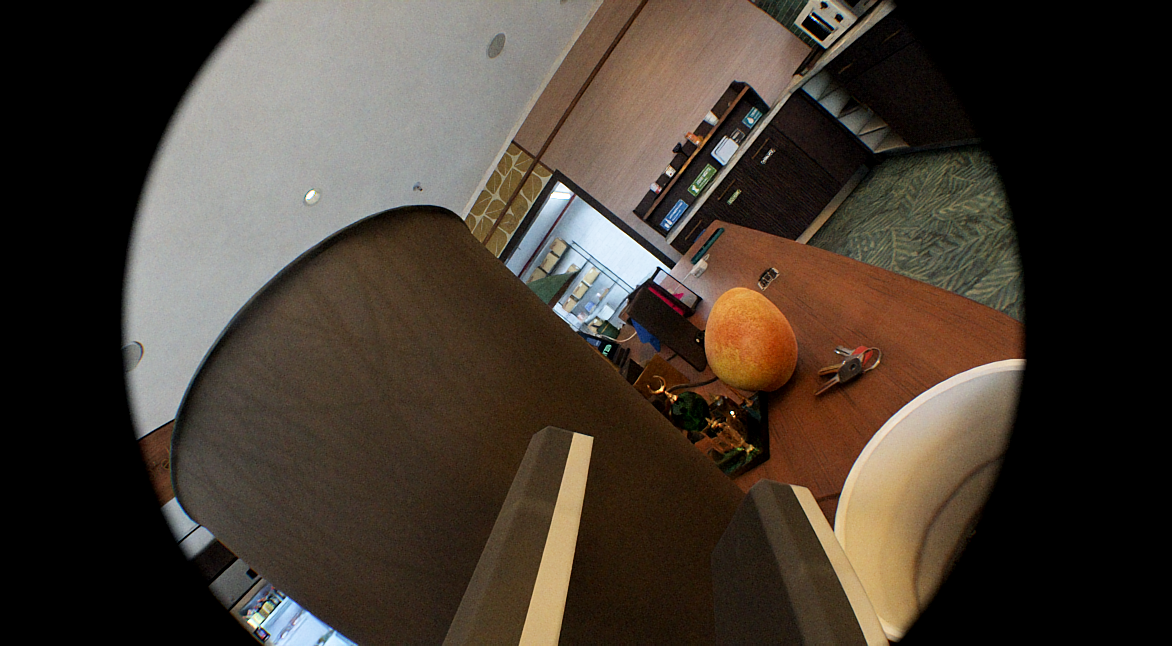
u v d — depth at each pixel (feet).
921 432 0.415
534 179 12.857
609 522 0.427
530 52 10.037
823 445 0.988
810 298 1.591
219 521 0.370
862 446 0.868
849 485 0.420
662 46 10.929
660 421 0.603
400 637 0.385
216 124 4.403
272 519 0.350
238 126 4.746
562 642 0.390
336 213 7.964
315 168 6.617
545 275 25.179
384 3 5.390
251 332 0.333
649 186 12.166
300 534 0.352
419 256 0.439
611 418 0.499
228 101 4.341
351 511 0.351
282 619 9.718
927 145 7.017
